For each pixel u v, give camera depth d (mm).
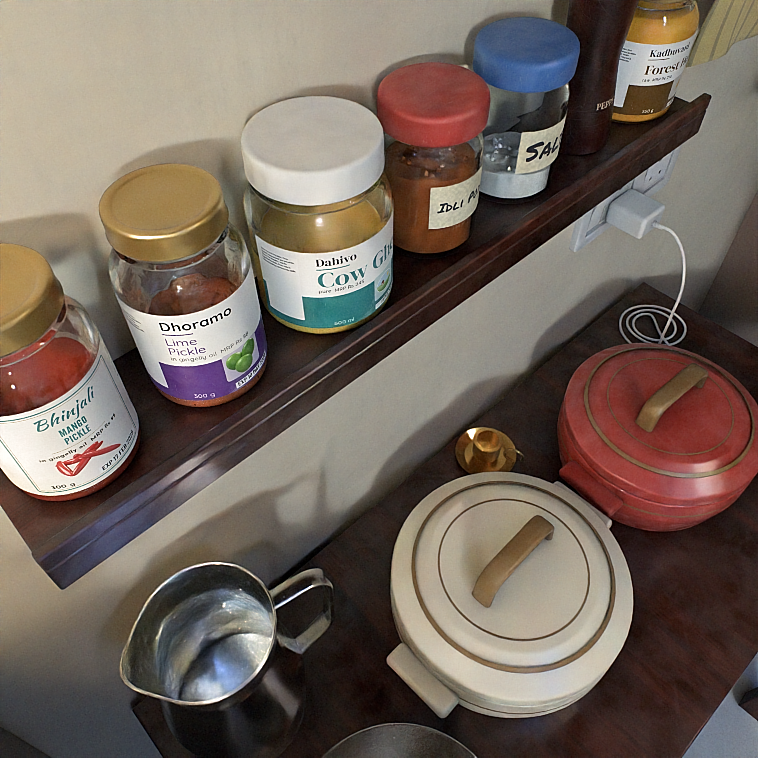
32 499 360
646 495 712
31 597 494
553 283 830
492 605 612
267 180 352
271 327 434
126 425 354
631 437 727
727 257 1343
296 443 627
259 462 602
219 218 322
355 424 685
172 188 328
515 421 876
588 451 737
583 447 741
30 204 330
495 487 691
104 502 345
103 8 303
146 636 533
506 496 681
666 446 719
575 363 934
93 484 351
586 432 746
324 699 674
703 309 1447
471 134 406
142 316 337
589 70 499
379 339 427
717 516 790
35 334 285
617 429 734
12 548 453
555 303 872
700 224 1112
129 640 513
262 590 542
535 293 810
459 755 533
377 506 804
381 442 750
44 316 286
